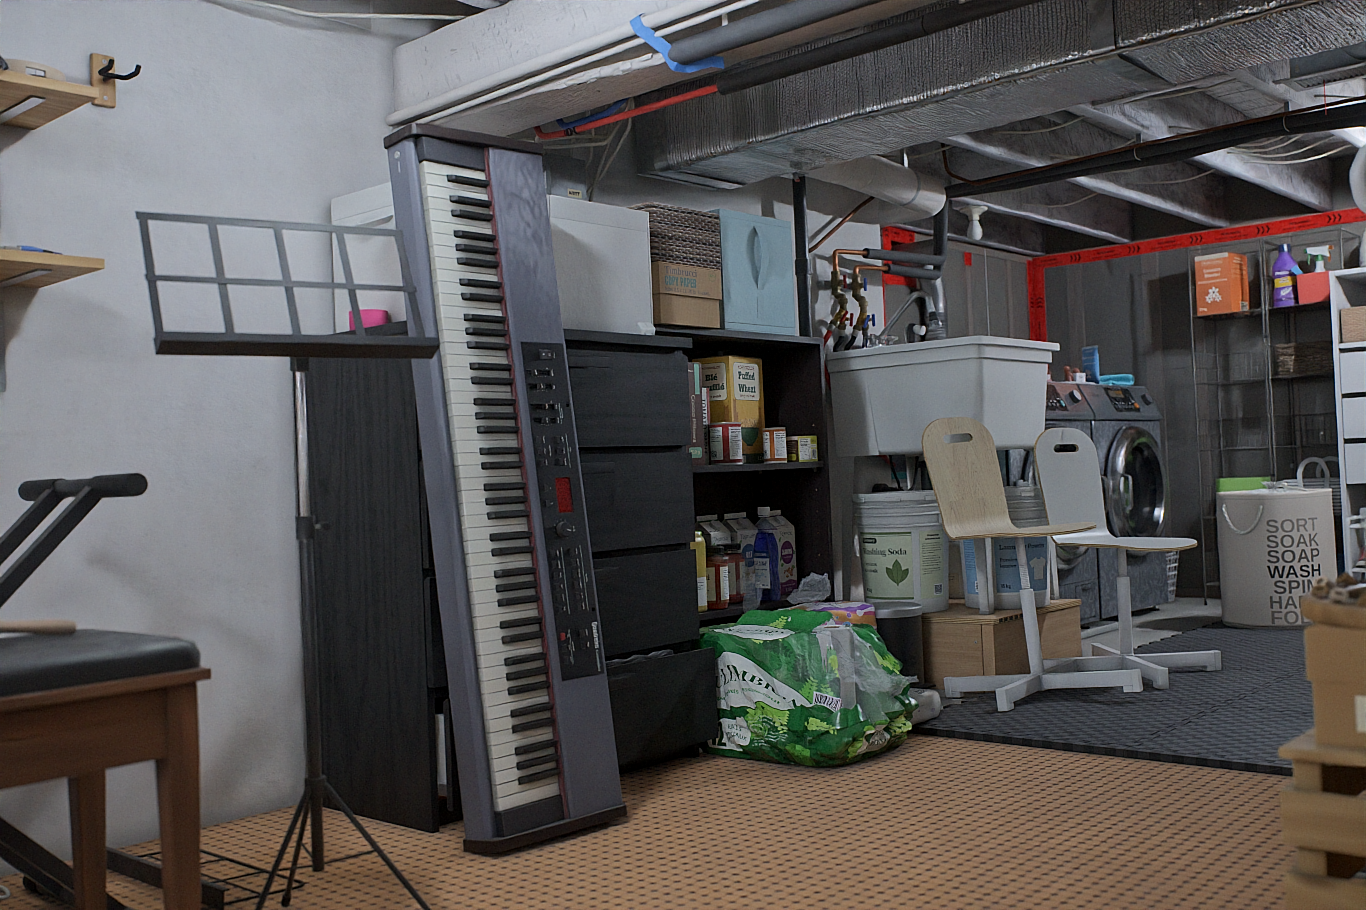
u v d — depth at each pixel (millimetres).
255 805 2744
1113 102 3882
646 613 2979
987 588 3944
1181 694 3558
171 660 1638
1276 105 4850
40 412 2452
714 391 3678
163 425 2631
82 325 2518
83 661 1560
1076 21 2732
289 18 2890
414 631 2559
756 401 3783
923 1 2430
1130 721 3225
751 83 2707
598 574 2823
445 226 2498
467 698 2389
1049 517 4022
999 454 4732
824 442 3844
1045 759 2935
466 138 2544
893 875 2149
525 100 2949
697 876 2189
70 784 1835
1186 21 2582
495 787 2376
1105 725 3190
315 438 2779
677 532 3070
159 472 2620
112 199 2574
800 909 2002
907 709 3092
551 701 2486
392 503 2601
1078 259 6521
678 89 3474
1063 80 2843
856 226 4533
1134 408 5548
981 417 3975
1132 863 2158
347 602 2709
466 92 2873
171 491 2637
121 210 2586
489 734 2385
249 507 2764
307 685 1969
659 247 3310
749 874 2188
